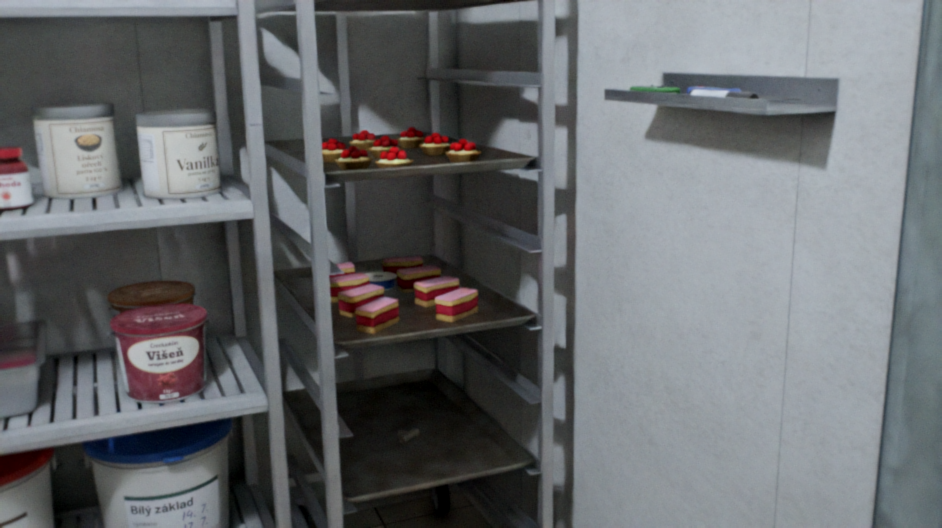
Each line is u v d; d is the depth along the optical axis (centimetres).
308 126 150.3
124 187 185.9
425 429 204.1
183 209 162.8
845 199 114.2
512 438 193.8
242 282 213.0
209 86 206.9
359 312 173.3
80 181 172.5
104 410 170.4
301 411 215.5
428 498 247.1
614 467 176.2
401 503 244.7
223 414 173.9
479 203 224.5
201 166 171.3
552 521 186.8
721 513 145.6
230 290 212.9
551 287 174.6
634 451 168.5
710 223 140.1
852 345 115.8
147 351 169.8
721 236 137.9
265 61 210.3
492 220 192.4
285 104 214.2
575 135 176.2
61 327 206.1
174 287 198.6
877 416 113.2
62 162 171.1
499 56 204.4
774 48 123.0
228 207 165.7
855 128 111.5
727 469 142.8
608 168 166.2
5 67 190.7
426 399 221.4
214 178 174.5
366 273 209.2
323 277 156.9
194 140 169.5
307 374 196.6
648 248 156.8
